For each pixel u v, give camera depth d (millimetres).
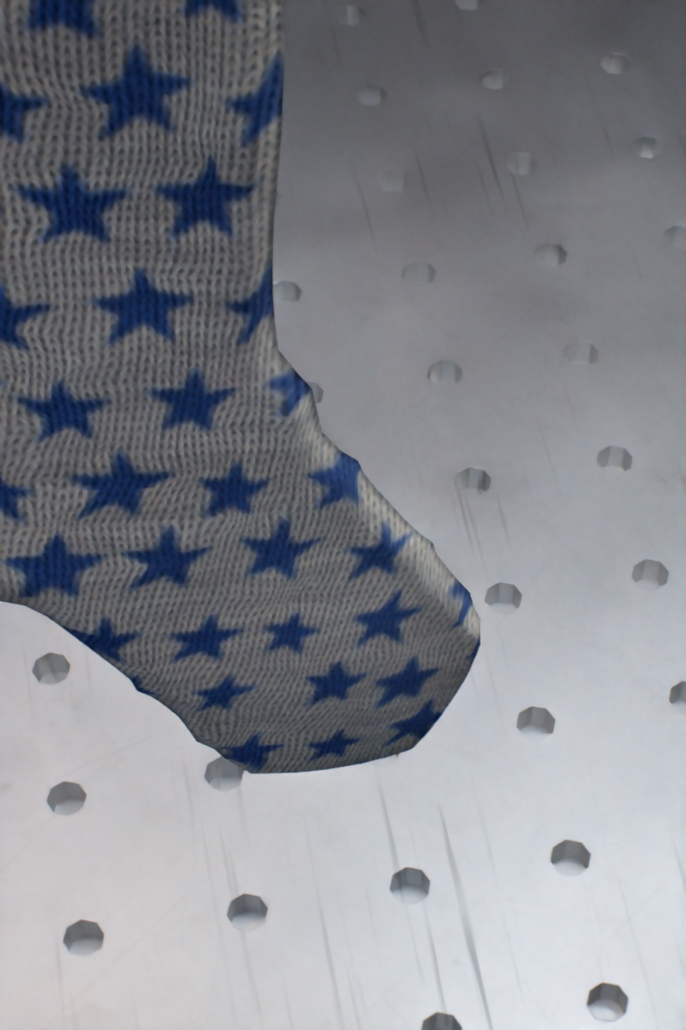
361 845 683
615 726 706
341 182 852
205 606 426
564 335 803
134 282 356
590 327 806
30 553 401
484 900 671
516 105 875
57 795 702
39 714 713
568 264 824
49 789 696
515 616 732
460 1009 650
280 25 326
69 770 700
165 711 713
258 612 434
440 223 838
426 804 691
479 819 687
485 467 769
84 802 693
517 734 705
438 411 784
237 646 440
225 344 373
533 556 746
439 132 867
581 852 686
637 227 835
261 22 322
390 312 812
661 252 827
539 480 765
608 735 704
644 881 673
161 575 415
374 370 795
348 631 450
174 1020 649
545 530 752
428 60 892
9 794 695
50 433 380
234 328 371
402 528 436
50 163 333
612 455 778
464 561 745
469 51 895
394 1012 649
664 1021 646
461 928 665
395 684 472
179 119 331
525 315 810
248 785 696
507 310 811
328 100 879
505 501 760
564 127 867
